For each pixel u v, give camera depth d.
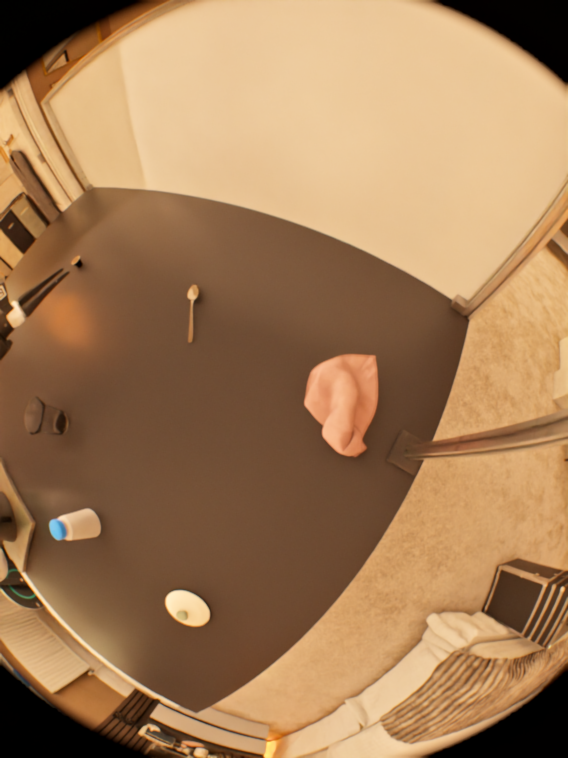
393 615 0.861
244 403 0.435
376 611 0.881
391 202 0.388
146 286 0.524
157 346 0.473
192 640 0.282
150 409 0.433
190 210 0.614
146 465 0.400
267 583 0.335
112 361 0.466
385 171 0.333
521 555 0.872
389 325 0.478
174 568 0.340
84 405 0.436
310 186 0.451
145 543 0.353
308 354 0.461
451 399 1.232
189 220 0.597
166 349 0.470
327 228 0.542
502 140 0.146
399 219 0.413
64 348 0.482
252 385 0.444
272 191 0.511
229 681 0.239
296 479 0.394
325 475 0.395
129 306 0.508
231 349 0.467
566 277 1.642
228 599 0.323
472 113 0.139
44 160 0.596
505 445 0.163
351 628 0.850
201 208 0.614
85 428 0.420
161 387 0.446
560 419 0.106
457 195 0.291
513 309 1.433
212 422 0.425
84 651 0.585
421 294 0.503
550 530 0.885
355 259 0.533
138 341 0.478
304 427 0.421
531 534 0.911
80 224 0.664
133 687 0.509
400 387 0.438
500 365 1.289
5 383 0.457
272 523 0.371
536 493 1.004
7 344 0.292
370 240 0.506
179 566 0.342
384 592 0.920
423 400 0.430
